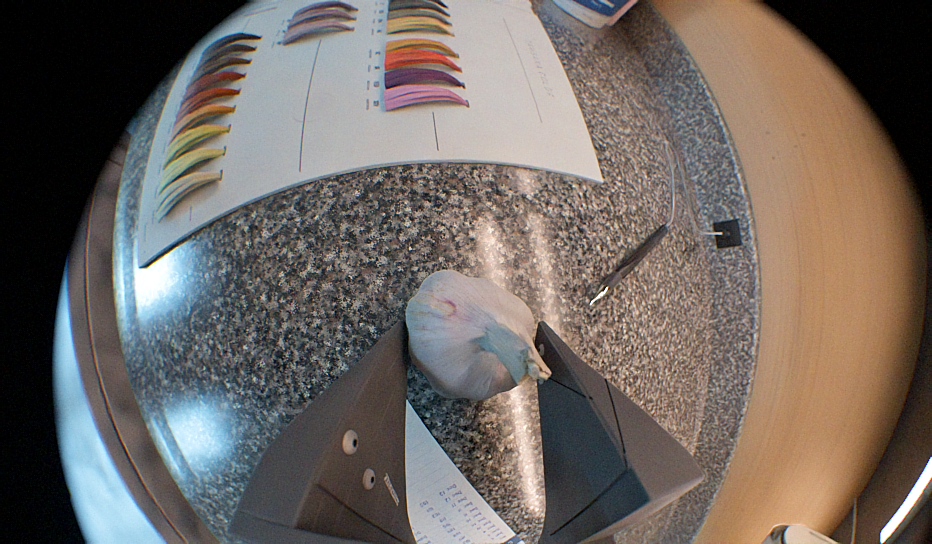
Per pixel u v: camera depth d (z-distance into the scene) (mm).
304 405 89
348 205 78
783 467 164
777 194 103
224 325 62
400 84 58
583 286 140
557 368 75
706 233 189
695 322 217
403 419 84
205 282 51
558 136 105
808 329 124
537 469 156
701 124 124
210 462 63
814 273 100
